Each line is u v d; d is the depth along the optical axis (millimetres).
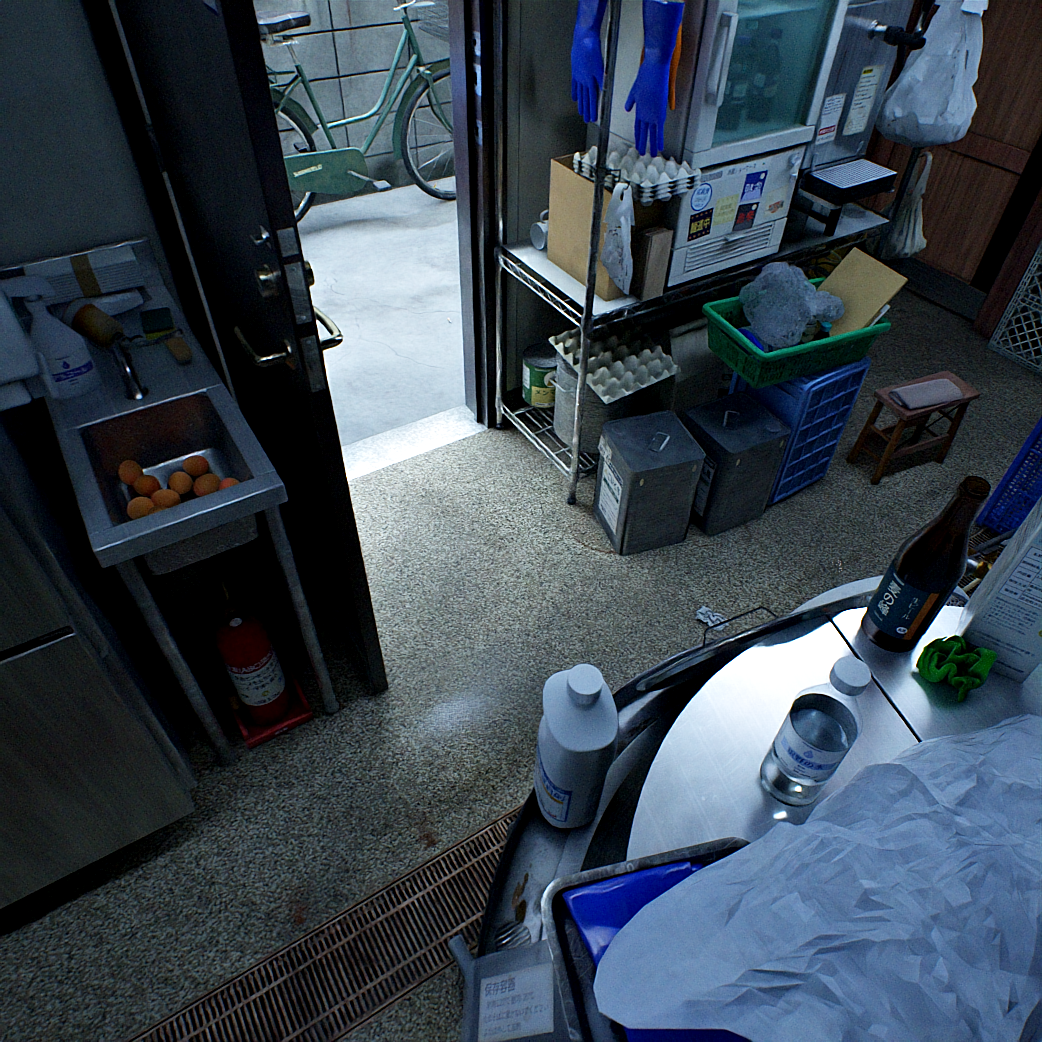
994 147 3052
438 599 2228
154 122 1605
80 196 1702
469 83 2017
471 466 2650
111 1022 1472
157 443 1599
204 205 1470
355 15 3691
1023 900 602
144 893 1639
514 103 2121
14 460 1167
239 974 1534
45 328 1458
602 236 1996
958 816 655
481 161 2127
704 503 2386
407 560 2334
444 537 2406
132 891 1641
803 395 2204
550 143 2260
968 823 647
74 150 1644
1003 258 3180
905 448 2563
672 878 707
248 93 974
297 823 1753
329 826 1749
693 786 815
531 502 2527
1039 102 2872
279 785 1816
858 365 2280
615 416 2389
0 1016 1475
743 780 821
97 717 1319
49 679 1212
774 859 677
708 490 2343
